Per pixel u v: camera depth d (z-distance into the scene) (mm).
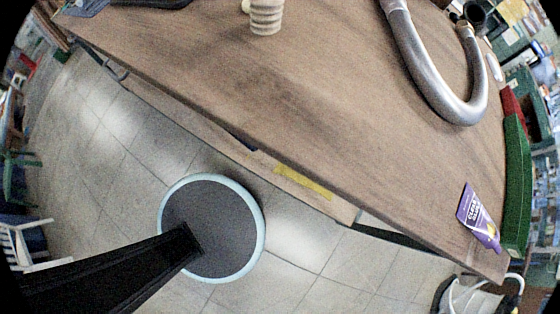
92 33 84
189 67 87
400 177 90
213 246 556
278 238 780
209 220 572
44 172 557
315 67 97
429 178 94
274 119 87
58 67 715
